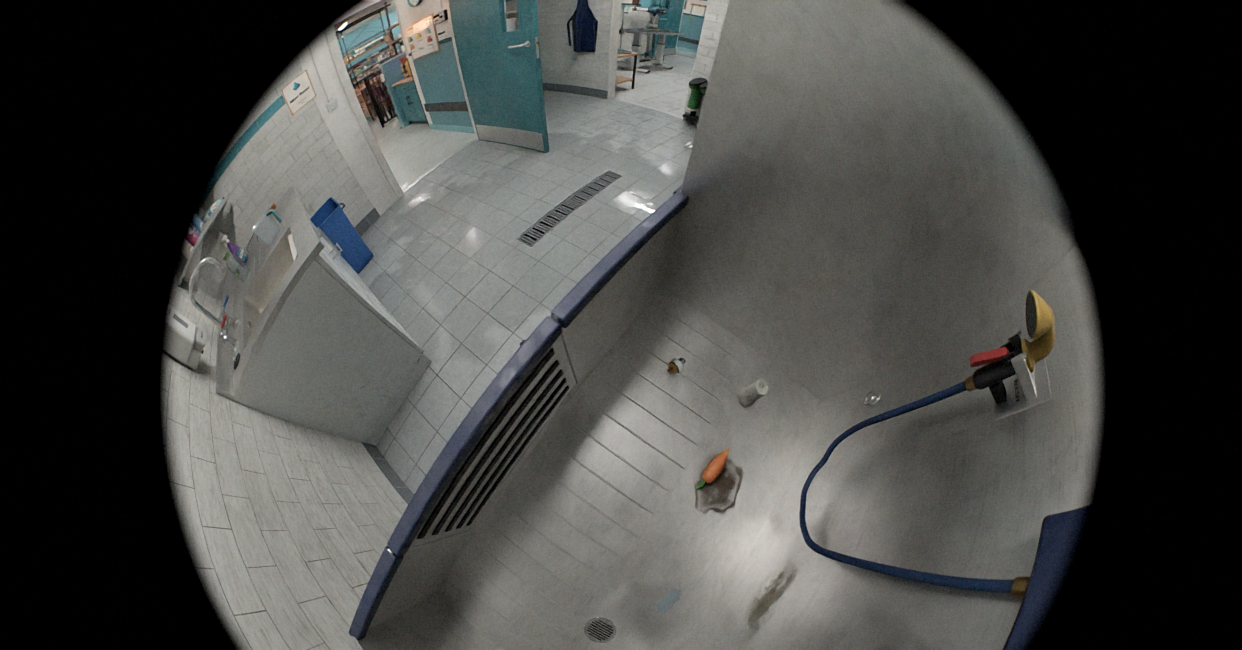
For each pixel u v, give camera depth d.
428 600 0.574
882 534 0.351
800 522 0.556
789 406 0.882
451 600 0.631
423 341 1.316
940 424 0.336
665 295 0.956
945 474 0.277
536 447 0.791
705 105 0.366
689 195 0.589
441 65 1.123
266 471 0.333
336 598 0.306
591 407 0.834
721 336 0.929
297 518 0.363
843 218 0.401
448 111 1.733
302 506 0.411
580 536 0.733
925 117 0.131
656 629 0.666
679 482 0.794
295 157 0.502
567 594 0.681
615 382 0.860
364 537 0.582
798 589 0.457
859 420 0.622
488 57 0.989
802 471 0.763
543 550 0.713
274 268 0.493
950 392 0.285
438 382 1.264
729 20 0.178
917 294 0.388
